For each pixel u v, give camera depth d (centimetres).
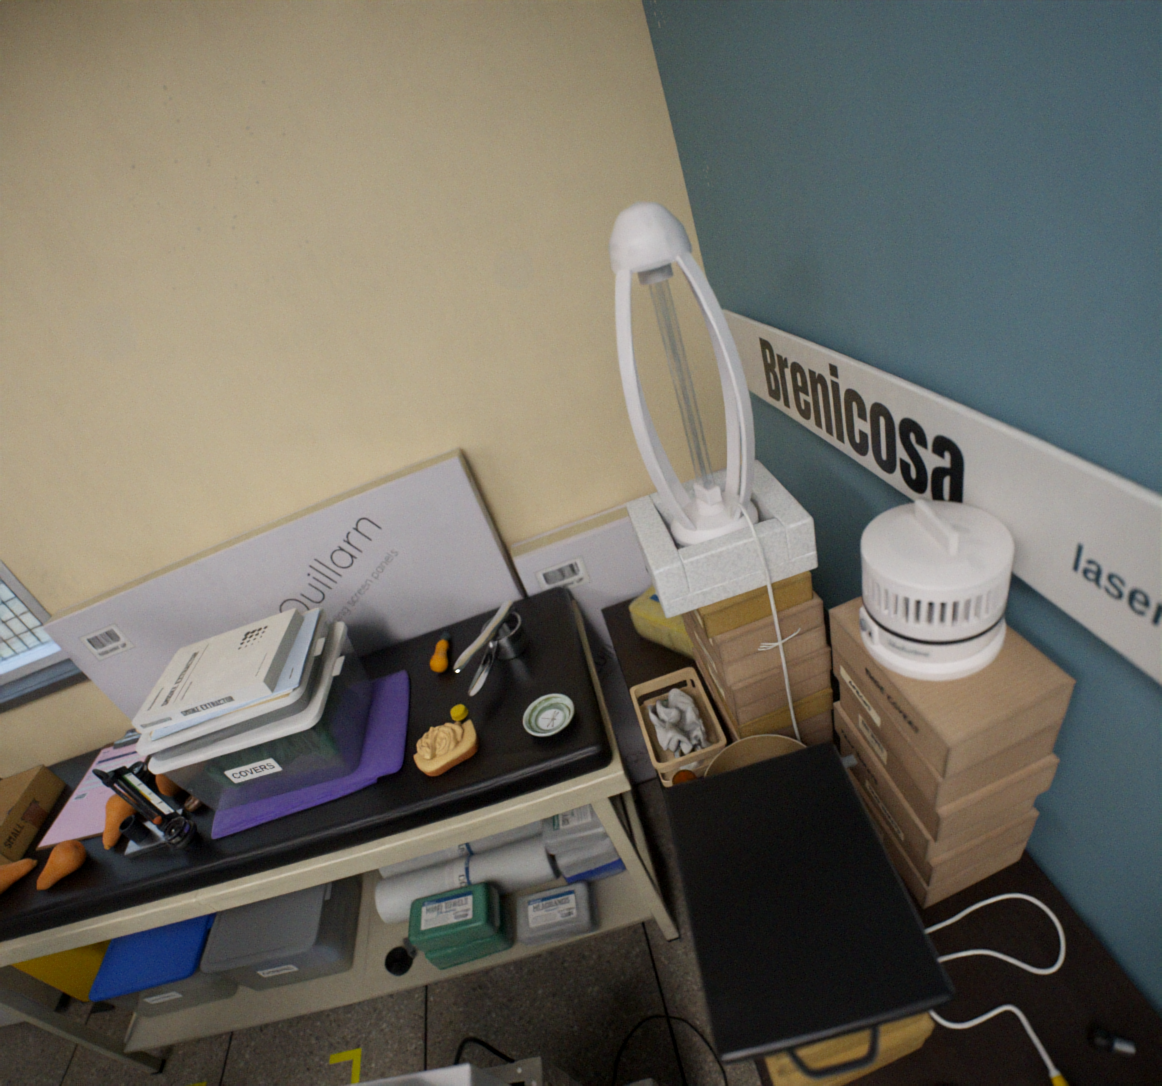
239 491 127.9
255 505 130.4
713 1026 42.1
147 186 94.8
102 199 94.0
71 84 84.1
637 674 123.0
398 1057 134.7
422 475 125.7
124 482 120.9
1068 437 47.3
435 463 126.7
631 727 175.1
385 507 127.6
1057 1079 49.5
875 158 57.7
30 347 103.1
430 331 119.8
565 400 133.1
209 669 100.3
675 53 92.3
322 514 125.3
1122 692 49.4
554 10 94.1
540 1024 134.4
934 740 54.0
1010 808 62.4
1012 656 56.9
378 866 103.3
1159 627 40.4
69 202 92.8
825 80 59.6
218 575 127.1
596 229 115.7
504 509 143.6
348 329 116.1
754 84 73.8
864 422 77.6
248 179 98.3
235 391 117.1
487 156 105.0
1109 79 31.8
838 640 71.4
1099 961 57.7
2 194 89.4
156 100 88.5
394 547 132.7
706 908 50.3
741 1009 42.5
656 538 80.7
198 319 108.5
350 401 123.5
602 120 105.3
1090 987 56.0
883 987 40.5
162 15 82.4
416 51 93.6
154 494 123.8
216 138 93.7
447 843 103.0
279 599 133.3
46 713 146.3
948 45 42.5
